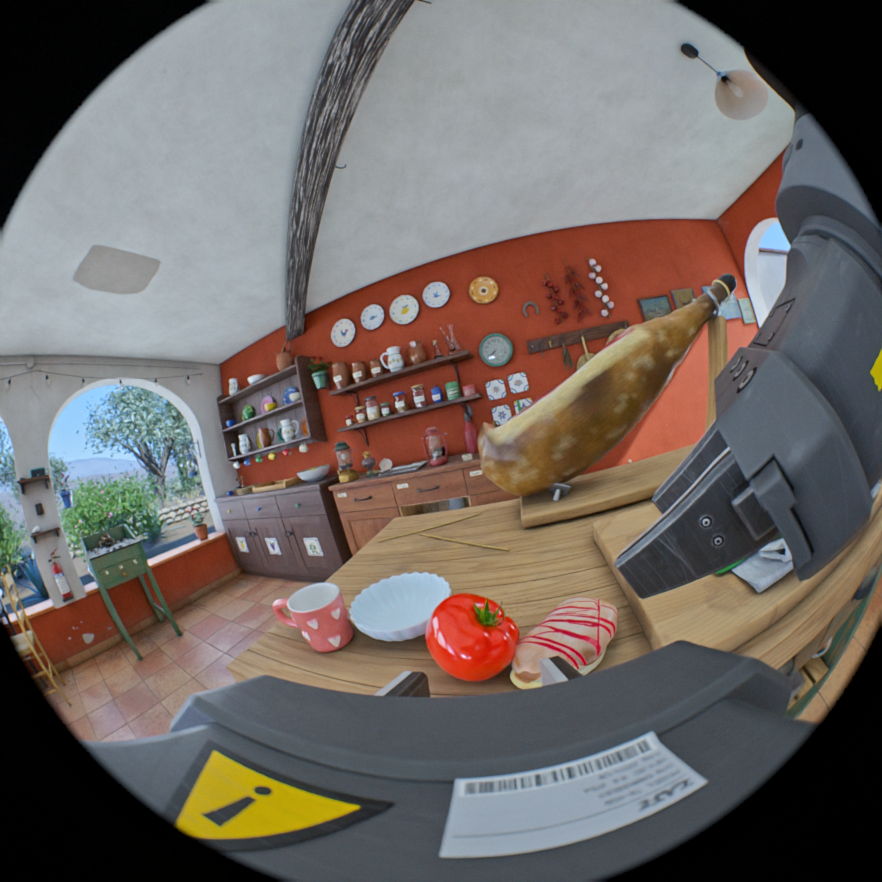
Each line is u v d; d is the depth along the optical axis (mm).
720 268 1539
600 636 177
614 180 1251
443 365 2181
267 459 2708
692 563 62
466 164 1139
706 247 1552
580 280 1903
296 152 792
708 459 93
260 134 610
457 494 1805
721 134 504
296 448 2595
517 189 1391
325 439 2468
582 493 533
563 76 526
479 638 190
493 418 2144
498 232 1886
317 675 221
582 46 328
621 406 481
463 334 2150
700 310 446
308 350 2488
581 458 510
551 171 1219
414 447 2305
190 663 958
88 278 629
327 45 309
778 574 109
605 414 486
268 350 2614
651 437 1862
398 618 313
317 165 779
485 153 1065
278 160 795
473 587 369
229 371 2792
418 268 2191
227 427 2669
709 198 1189
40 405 657
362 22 205
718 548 55
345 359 2399
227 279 1491
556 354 2000
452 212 1565
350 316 2362
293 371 2411
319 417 2448
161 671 773
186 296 1417
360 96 513
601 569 317
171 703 559
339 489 2010
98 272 665
